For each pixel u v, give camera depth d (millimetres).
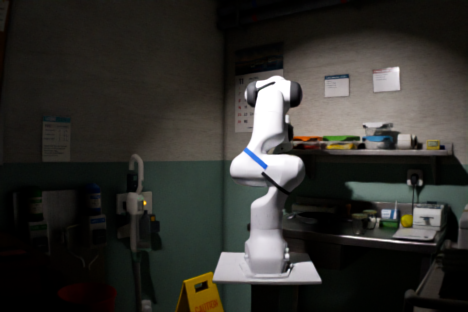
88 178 1804
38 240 1434
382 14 1939
